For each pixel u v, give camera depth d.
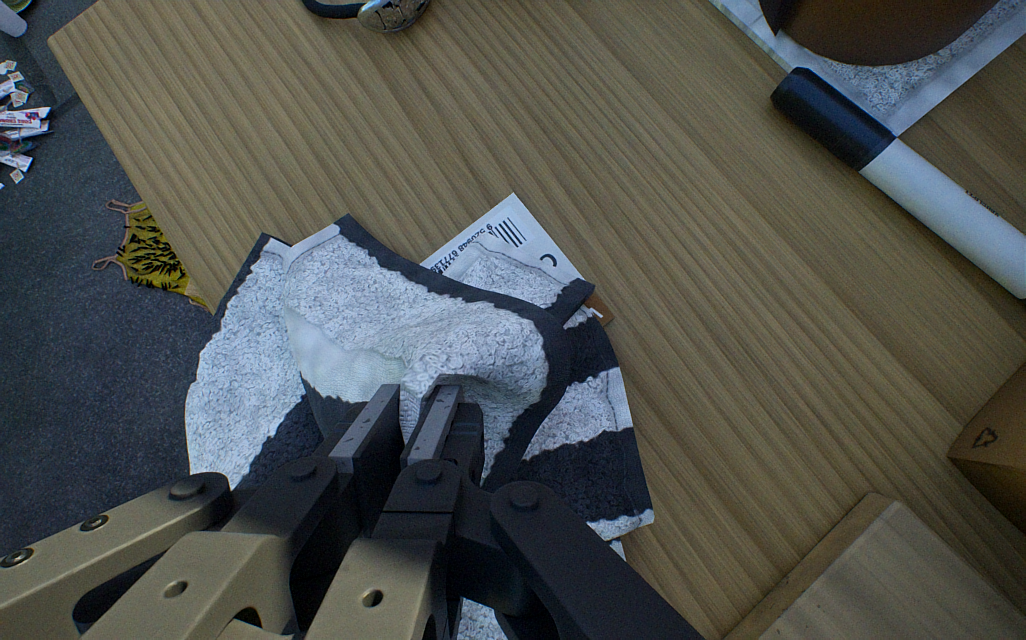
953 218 0.183
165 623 0.055
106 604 0.802
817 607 0.166
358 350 0.164
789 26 0.208
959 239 0.186
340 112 0.236
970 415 0.186
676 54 0.221
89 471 1.189
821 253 0.201
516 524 0.076
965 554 0.180
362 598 0.057
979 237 0.181
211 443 0.196
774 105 0.206
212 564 0.063
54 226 1.305
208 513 0.082
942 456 0.185
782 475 0.190
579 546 0.071
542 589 0.067
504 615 0.082
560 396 0.153
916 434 0.187
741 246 0.205
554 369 0.141
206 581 0.060
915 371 0.191
